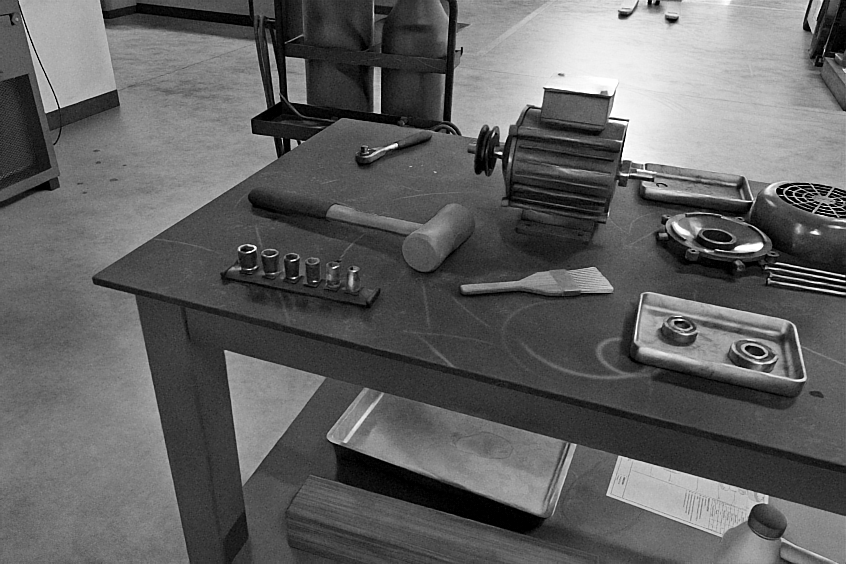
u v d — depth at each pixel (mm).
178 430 978
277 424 1859
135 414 1870
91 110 4035
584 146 921
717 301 849
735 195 1137
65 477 1669
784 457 631
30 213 2901
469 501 1247
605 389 692
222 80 4835
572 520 1233
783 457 632
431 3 2017
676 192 1091
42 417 1845
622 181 963
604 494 1289
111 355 2089
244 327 833
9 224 2806
